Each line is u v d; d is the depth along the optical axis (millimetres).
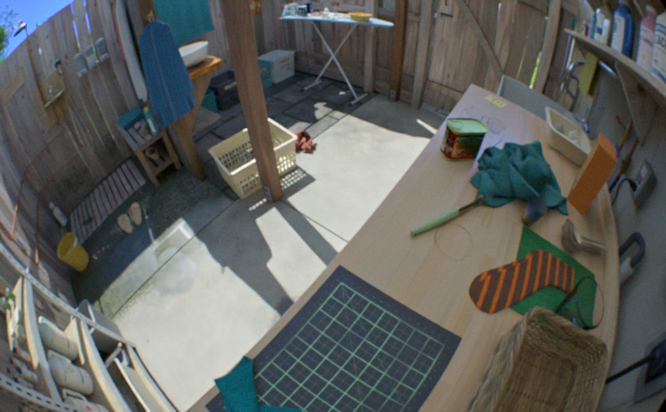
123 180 1897
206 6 1834
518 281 343
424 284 368
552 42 1081
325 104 2533
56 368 329
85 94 1403
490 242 406
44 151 1202
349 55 2629
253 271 1391
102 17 1108
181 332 1135
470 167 534
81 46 1097
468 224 435
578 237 353
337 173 1867
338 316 342
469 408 214
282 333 327
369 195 1723
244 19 867
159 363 997
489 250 396
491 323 312
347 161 1947
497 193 452
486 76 1824
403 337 315
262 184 1644
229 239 1531
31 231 885
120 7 847
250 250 1479
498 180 448
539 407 187
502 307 322
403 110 2441
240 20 856
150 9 870
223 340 1128
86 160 1700
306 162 1955
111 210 1662
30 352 214
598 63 373
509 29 1368
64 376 344
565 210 431
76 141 1490
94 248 1412
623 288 260
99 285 1234
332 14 2128
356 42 2455
